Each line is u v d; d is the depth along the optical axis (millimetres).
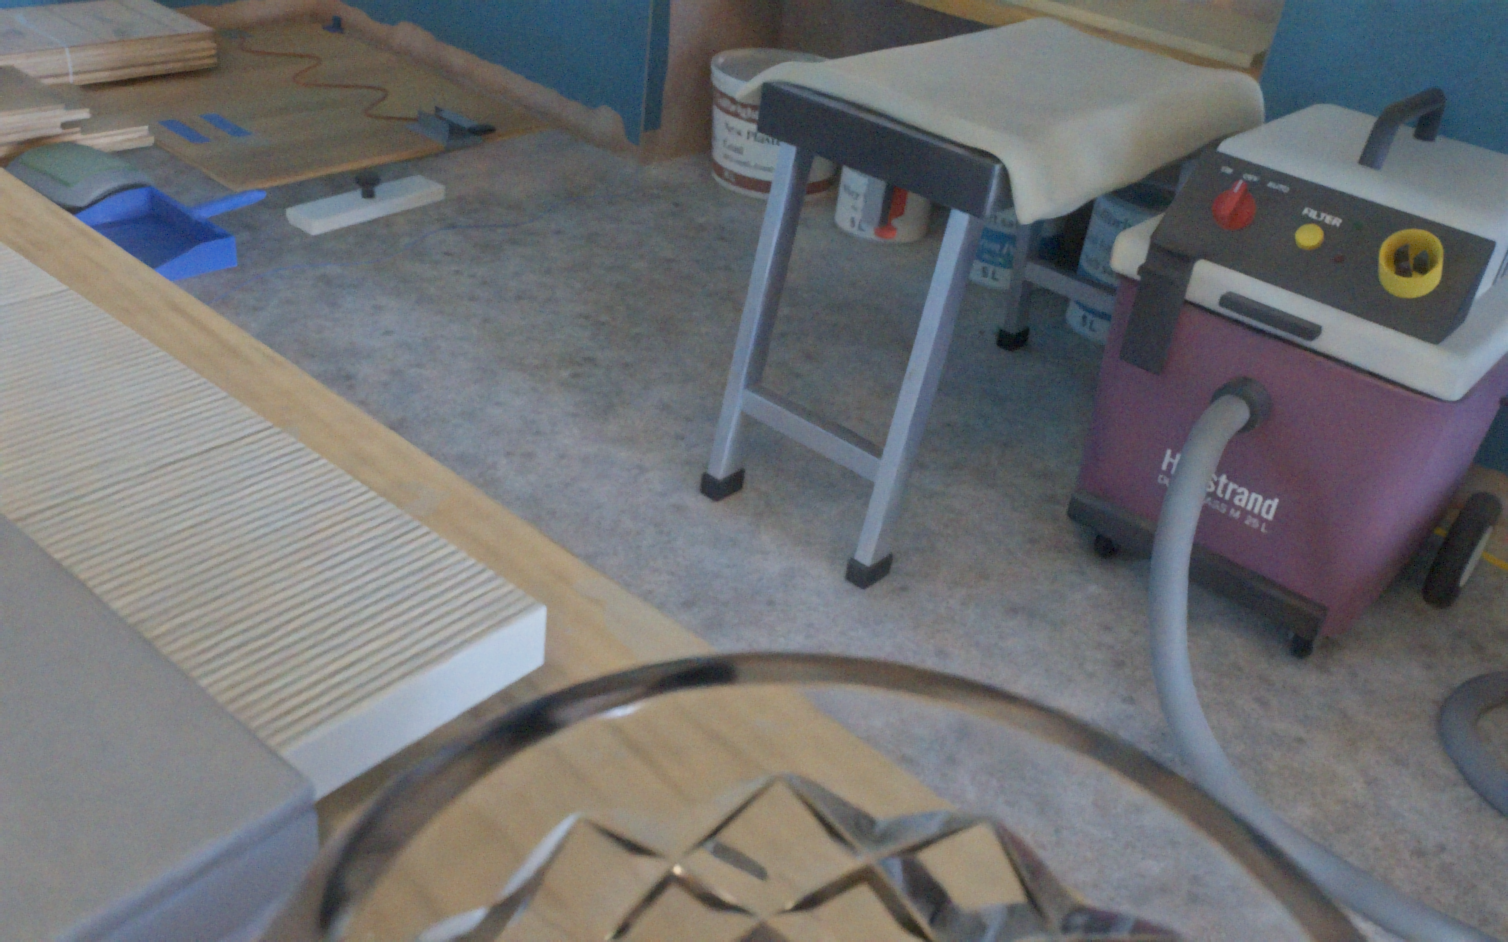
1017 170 1325
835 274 2323
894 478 1487
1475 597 1685
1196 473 1310
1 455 158
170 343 208
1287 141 1431
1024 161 1331
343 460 186
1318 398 1342
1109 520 1527
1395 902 1180
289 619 139
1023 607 1549
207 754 118
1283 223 1363
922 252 2461
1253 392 1359
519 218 2367
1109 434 1519
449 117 2612
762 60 2663
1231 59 1918
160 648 133
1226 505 1451
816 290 2255
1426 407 1282
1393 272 1296
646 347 1999
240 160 2401
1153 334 1407
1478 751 1371
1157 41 1976
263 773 117
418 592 146
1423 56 1690
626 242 2333
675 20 2580
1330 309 1308
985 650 1472
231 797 114
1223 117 1648
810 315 2166
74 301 193
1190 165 1800
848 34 2720
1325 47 1763
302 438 189
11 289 193
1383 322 1285
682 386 1908
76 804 111
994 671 1443
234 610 139
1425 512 1495
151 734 119
